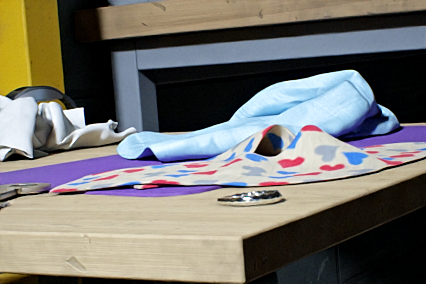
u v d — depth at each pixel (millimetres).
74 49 1396
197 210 527
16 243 505
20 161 889
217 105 1683
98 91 1436
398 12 1168
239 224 474
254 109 912
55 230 498
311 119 826
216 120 1679
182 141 752
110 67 1459
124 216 526
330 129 792
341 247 2037
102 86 1443
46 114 964
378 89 2199
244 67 1611
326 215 508
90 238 482
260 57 1292
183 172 644
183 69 1475
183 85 1605
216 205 539
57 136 942
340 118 808
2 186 655
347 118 808
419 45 1190
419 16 1186
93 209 560
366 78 2151
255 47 1294
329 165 638
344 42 1235
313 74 1958
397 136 824
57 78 1243
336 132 795
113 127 1006
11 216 558
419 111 2382
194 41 1337
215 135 753
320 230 503
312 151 651
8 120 905
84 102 1411
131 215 528
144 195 595
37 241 498
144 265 469
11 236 506
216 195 577
